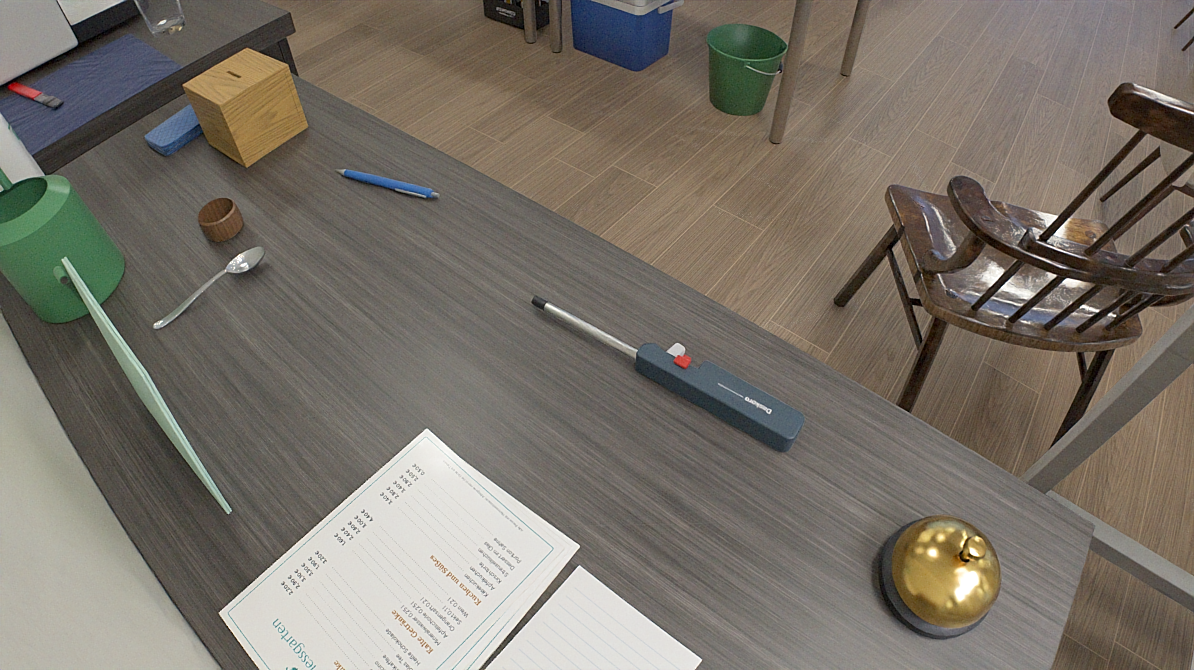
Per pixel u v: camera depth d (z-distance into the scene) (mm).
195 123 782
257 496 476
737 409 503
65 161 832
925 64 2694
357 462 498
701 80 2524
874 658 402
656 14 2427
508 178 2124
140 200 708
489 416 526
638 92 2459
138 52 967
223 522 461
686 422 523
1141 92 662
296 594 422
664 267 1871
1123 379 924
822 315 1761
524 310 596
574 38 2639
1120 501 1382
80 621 262
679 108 2391
